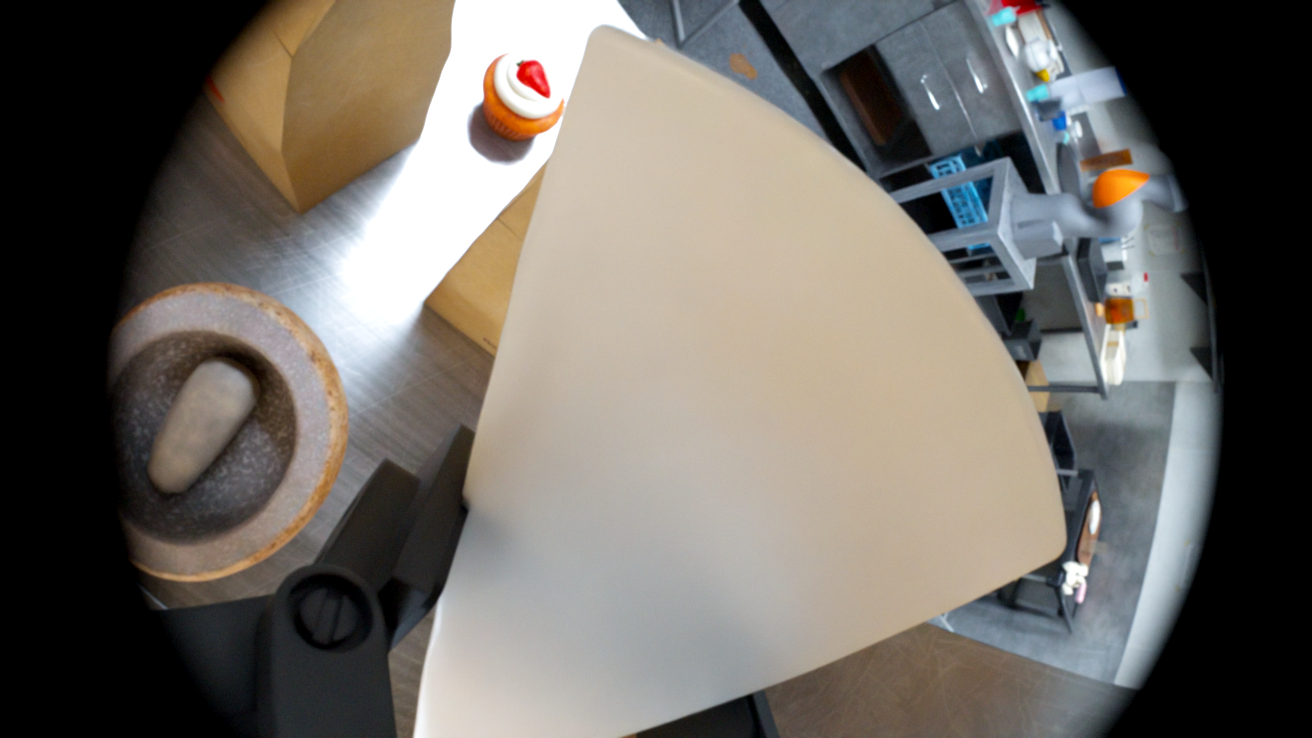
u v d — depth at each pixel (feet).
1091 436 9.360
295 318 0.928
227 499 0.954
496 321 1.084
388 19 0.725
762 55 6.850
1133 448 8.556
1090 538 7.832
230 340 0.910
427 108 1.156
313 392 0.911
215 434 0.877
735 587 0.263
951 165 6.743
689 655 0.273
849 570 0.264
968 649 0.972
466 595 0.254
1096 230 5.084
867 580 0.268
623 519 0.247
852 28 5.891
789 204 0.211
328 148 0.966
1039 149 5.633
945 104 5.997
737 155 0.204
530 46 2.168
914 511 0.258
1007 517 0.263
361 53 0.765
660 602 0.263
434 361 1.349
